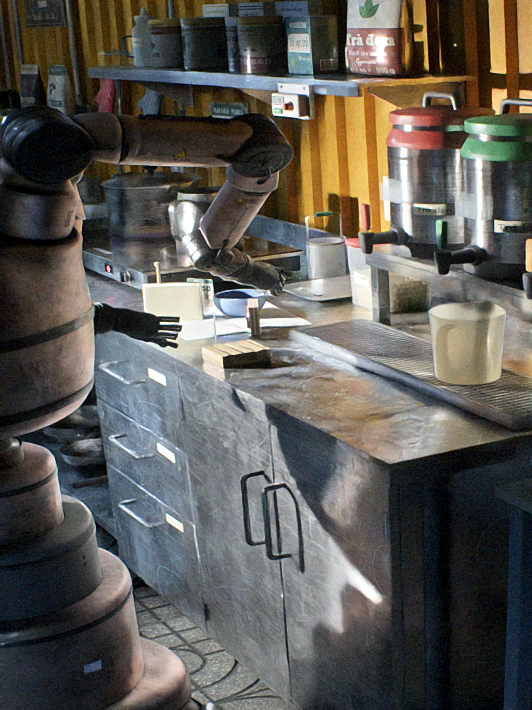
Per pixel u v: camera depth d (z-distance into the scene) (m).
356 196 3.065
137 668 2.237
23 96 4.370
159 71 3.126
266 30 2.770
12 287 1.828
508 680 1.989
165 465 2.619
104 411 2.857
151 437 2.645
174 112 3.747
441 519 1.936
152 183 3.159
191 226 2.978
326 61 2.668
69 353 1.945
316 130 3.127
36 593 2.060
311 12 2.841
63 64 4.420
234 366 2.326
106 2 4.016
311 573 2.166
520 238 2.142
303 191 3.228
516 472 1.970
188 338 2.523
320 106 3.088
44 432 3.673
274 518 2.233
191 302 2.640
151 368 2.540
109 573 2.220
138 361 2.591
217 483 2.410
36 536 2.080
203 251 2.196
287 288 2.835
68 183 1.846
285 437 2.110
